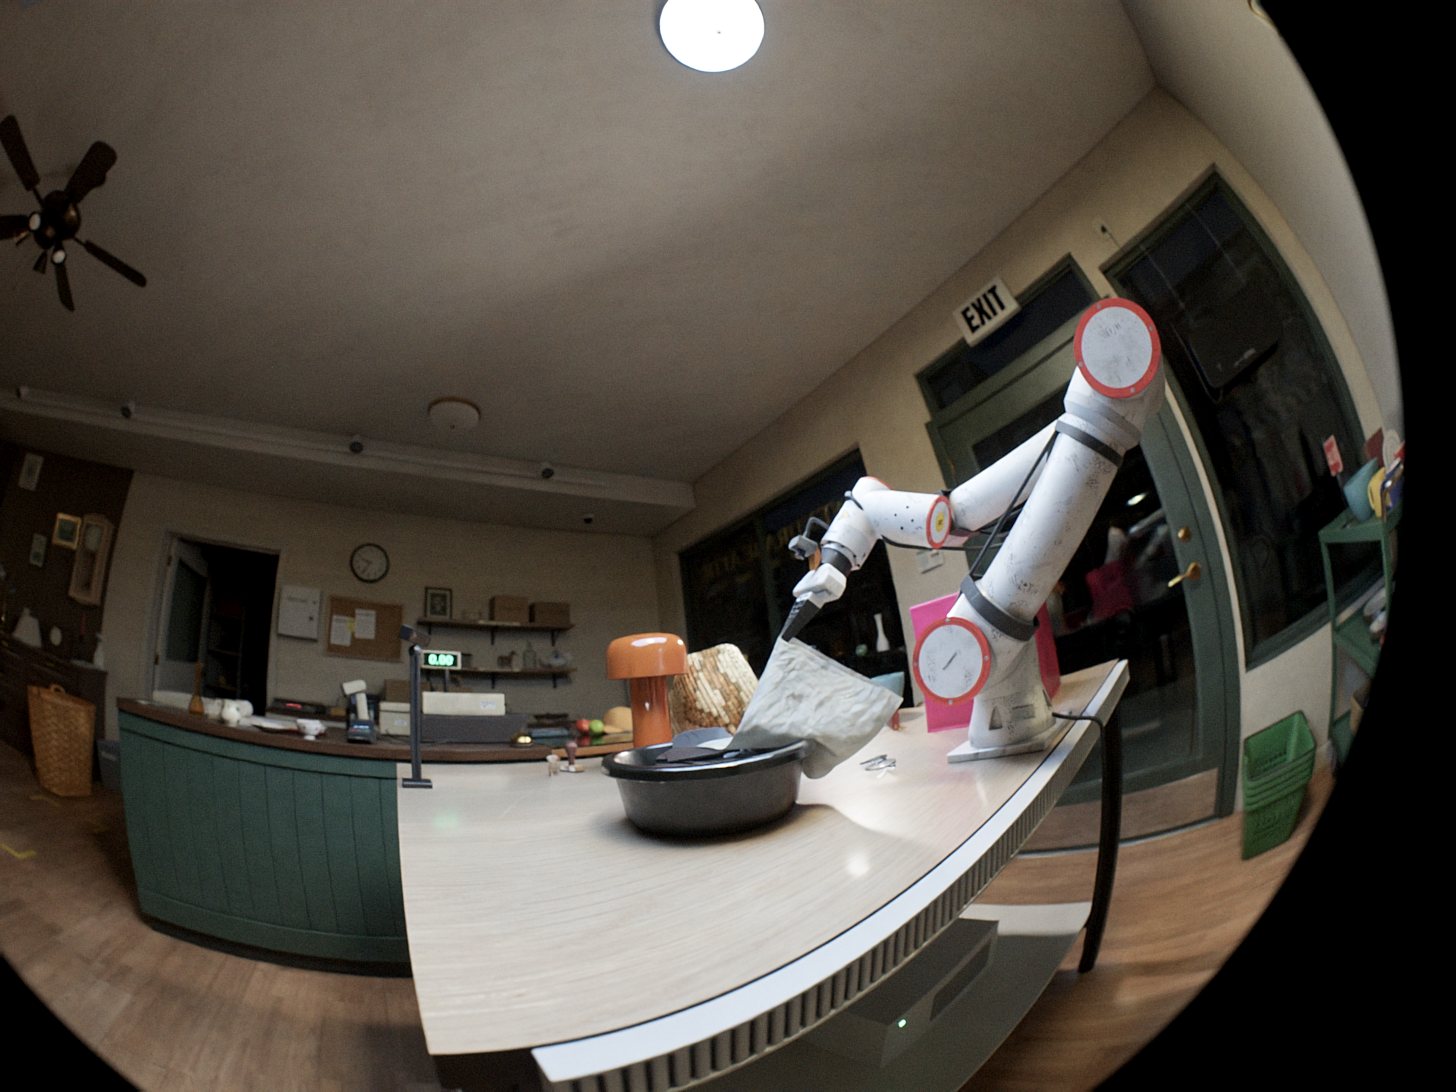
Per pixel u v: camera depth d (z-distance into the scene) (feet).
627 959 0.671
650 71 3.912
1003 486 1.904
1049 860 2.944
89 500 7.671
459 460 10.653
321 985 2.221
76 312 4.775
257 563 17.666
